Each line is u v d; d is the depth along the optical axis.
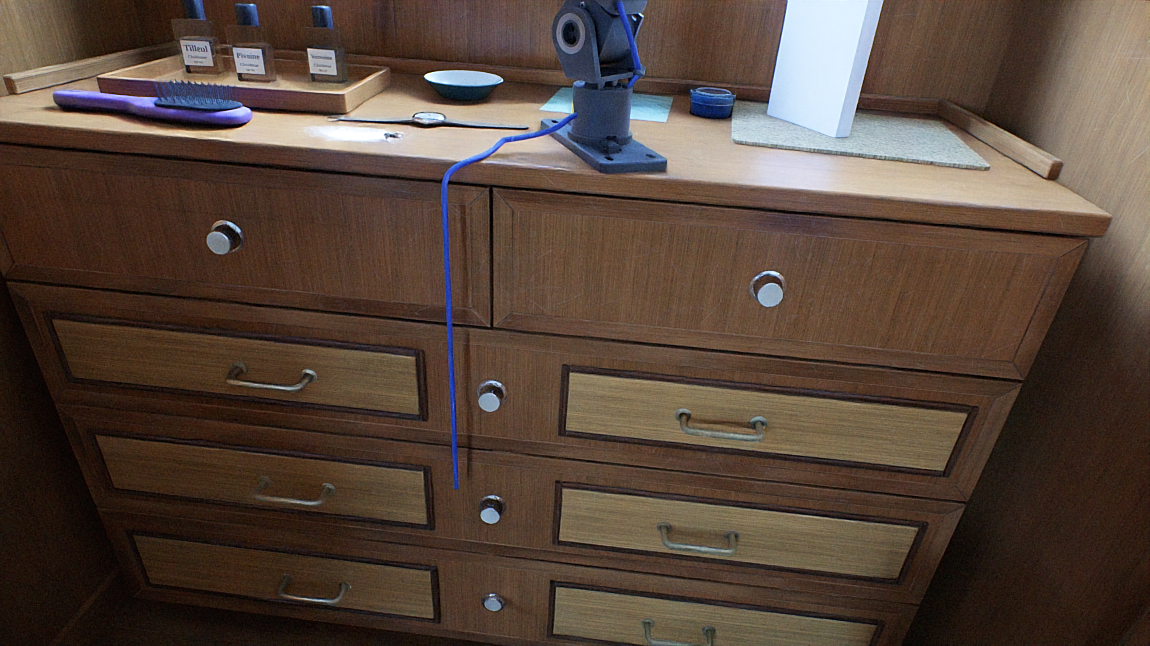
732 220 0.691
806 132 0.852
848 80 0.803
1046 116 0.874
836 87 0.821
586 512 0.907
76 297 0.822
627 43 0.703
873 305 0.723
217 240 0.741
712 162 0.726
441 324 0.791
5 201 0.768
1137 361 0.683
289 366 0.837
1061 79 0.851
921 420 0.783
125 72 0.851
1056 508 0.782
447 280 0.721
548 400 0.828
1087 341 0.758
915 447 0.802
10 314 0.914
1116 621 0.670
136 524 1.017
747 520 0.885
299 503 0.904
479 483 0.906
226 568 1.040
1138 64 0.721
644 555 0.934
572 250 0.727
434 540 0.967
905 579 0.914
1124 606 0.662
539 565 0.971
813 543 0.893
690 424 0.819
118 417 0.912
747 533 0.896
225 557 1.027
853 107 0.825
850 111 0.825
